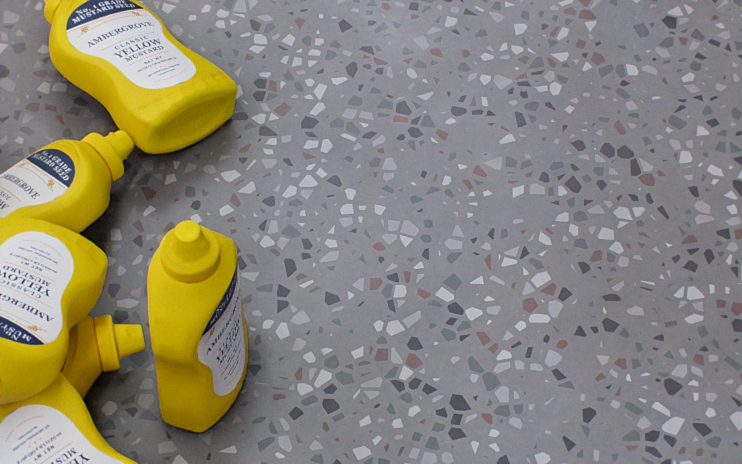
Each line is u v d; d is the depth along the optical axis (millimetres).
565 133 1686
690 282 1604
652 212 1641
